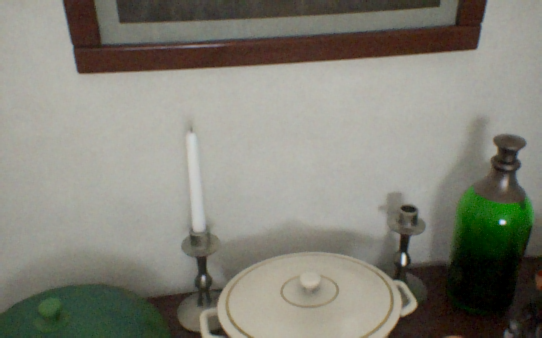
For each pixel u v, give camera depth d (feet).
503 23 2.873
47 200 2.942
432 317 3.134
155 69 2.619
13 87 2.643
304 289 2.689
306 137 3.002
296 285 2.717
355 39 2.701
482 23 2.854
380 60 2.859
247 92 2.826
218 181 3.046
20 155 2.804
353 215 3.301
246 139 2.951
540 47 2.969
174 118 2.832
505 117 3.139
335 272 2.809
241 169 3.033
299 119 2.944
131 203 3.027
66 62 2.623
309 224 3.282
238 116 2.881
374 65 2.866
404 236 3.103
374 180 3.205
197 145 2.646
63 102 2.709
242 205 3.145
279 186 3.124
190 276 3.325
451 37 2.777
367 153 3.111
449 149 3.183
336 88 2.893
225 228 3.202
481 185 2.907
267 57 2.673
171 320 3.121
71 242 3.084
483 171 3.292
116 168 2.915
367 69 2.871
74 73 2.651
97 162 2.882
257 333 2.505
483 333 3.041
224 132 2.912
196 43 2.597
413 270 3.470
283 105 2.891
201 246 2.888
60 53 2.600
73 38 2.500
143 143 2.871
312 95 2.890
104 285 2.960
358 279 2.770
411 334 3.027
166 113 2.813
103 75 2.675
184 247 2.912
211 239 2.963
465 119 3.105
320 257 2.953
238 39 2.640
